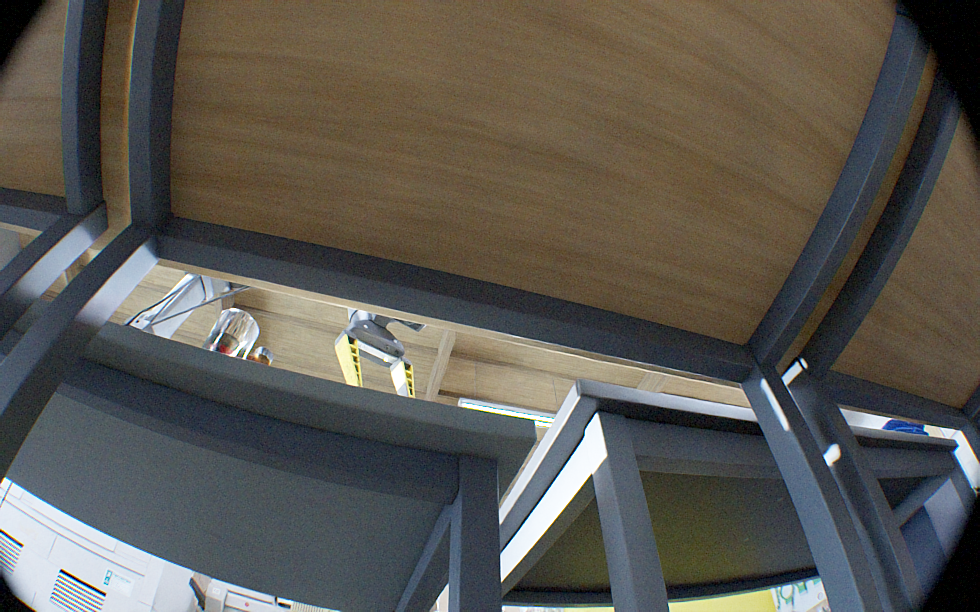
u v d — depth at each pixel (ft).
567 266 1.629
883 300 1.683
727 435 1.956
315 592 2.549
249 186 1.442
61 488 2.139
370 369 18.020
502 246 1.587
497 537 1.375
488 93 1.284
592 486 1.857
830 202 1.399
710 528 2.572
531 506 2.292
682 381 18.423
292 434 1.490
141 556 5.270
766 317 1.721
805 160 1.337
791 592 11.312
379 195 1.478
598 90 1.267
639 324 1.716
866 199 1.249
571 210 1.505
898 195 1.314
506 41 1.188
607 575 2.908
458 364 17.823
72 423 1.661
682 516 2.438
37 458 1.949
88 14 0.890
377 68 1.233
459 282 1.611
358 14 1.130
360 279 1.490
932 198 1.336
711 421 1.930
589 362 17.759
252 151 1.370
